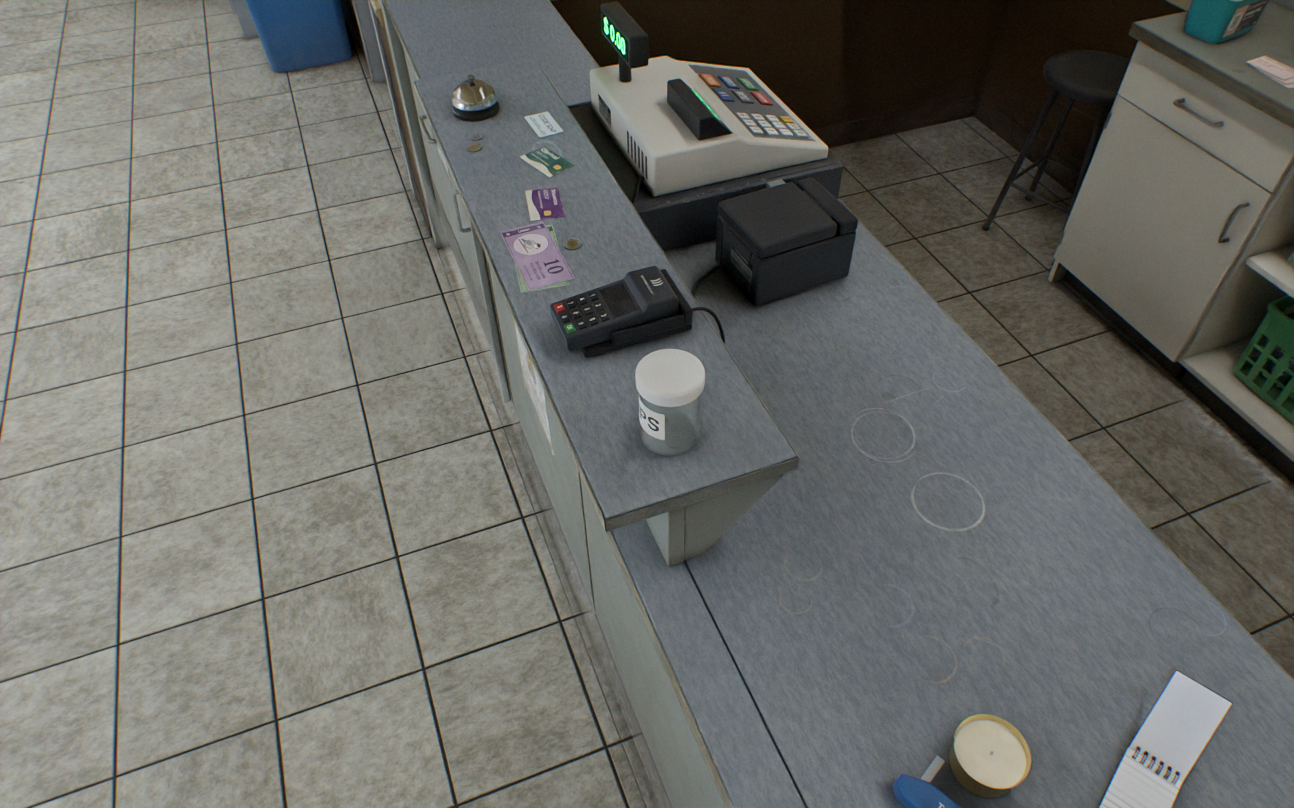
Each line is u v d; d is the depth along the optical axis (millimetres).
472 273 2468
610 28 1621
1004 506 1222
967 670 1054
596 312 1187
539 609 2127
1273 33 2319
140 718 1933
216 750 1885
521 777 1851
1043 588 1132
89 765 1862
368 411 2572
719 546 1175
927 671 1053
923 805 923
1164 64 2343
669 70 1709
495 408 2583
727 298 1527
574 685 1994
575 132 1594
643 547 1174
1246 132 2181
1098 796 952
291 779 1844
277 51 3952
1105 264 2726
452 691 1982
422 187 2972
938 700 1028
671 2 2909
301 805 1808
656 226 1559
